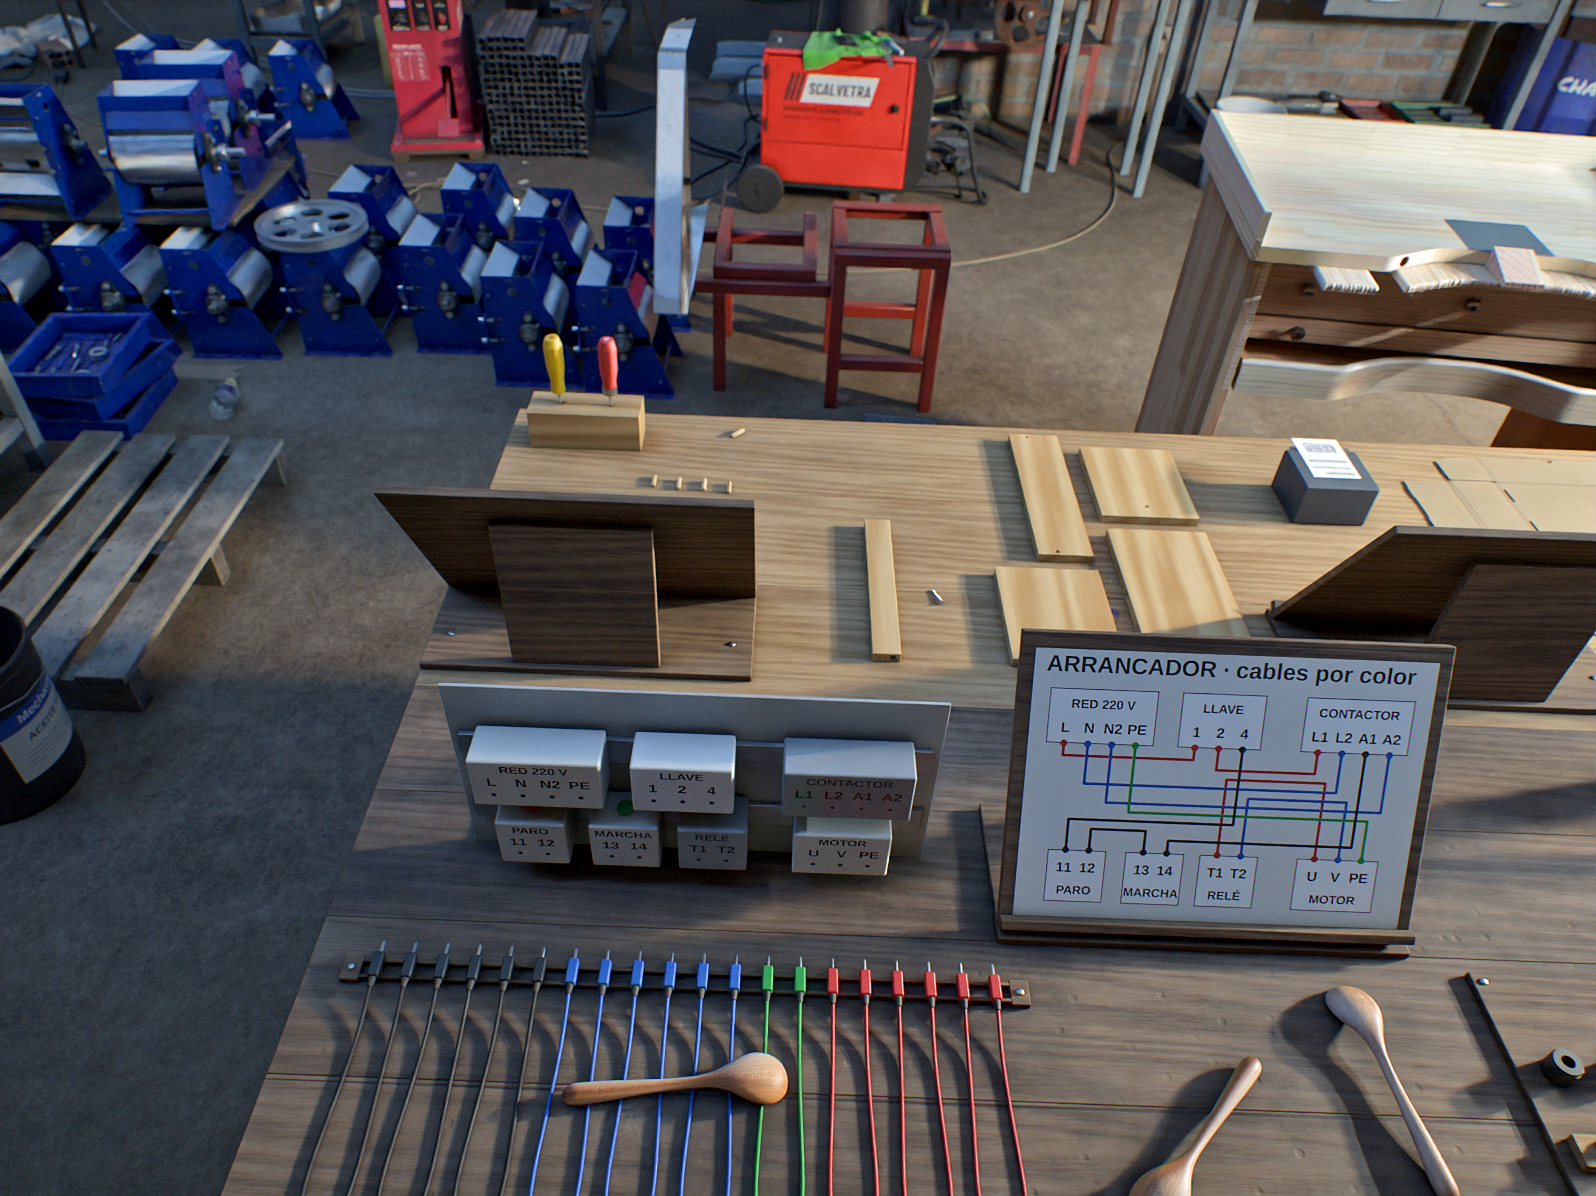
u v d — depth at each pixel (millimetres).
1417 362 2305
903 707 1106
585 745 1112
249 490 2873
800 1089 1061
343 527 2953
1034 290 4183
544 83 4859
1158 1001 1147
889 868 1261
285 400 3424
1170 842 1170
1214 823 1165
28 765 2150
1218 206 2439
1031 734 1147
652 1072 1073
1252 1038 1119
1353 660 1129
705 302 4020
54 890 2088
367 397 3452
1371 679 1133
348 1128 1024
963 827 1308
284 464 3069
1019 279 4252
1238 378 2304
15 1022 1890
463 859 1252
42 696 2147
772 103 4395
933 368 3384
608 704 1113
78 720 2409
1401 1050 1115
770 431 1949
